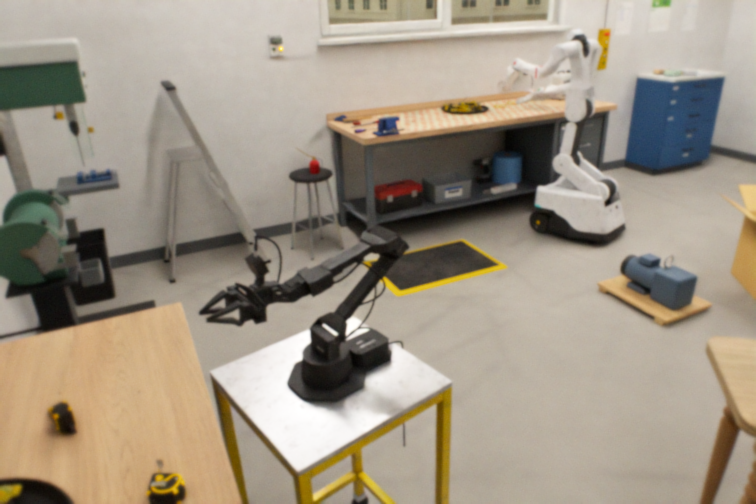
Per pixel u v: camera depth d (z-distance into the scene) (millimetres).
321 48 4250
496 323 3321
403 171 4965
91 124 3758
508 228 4660
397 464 2339
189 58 3874
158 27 3721
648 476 2235
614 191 4256
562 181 4642
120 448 1222
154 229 4199
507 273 3911
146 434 1261
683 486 2183
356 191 4833
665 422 2513
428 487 2223
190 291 3805
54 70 2653
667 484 2195
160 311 1769
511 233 4561
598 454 2353
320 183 4657
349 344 1534
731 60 6171
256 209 4495
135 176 4002
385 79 4570
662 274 3303
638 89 5789
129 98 3802
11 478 1120
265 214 4545
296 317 3452
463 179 4771
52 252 1962
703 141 5947
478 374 2879
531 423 2538
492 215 4945
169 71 3849
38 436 1263
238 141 4234
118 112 3803
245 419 1394
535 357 2998
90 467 1173
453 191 4613
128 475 1151
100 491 1114
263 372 1518
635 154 5998
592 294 3603
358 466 2023
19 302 2961
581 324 3282
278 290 1270
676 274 3285
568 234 4310
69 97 2721
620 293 3503
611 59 5541
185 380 1440
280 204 4570
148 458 1193
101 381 1445
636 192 5398
